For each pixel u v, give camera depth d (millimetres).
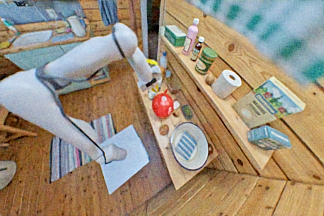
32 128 1153
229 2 127
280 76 293
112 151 467
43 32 1007
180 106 890
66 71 222
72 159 1069
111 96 1637
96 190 971
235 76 413
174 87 963
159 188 1080
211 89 483
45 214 792
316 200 232
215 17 155
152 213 702
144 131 1413
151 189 1066
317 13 61
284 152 333
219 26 437
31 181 890
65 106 1401
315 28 65
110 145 479
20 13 855
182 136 715
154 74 418
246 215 325
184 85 927
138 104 1641
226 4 131
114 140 775
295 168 310
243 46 371
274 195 325
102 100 1567
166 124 750
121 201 962
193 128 713
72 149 1123
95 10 1185
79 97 1524
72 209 853
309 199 245
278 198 308
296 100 246
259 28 113
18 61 864
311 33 68
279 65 96
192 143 695
